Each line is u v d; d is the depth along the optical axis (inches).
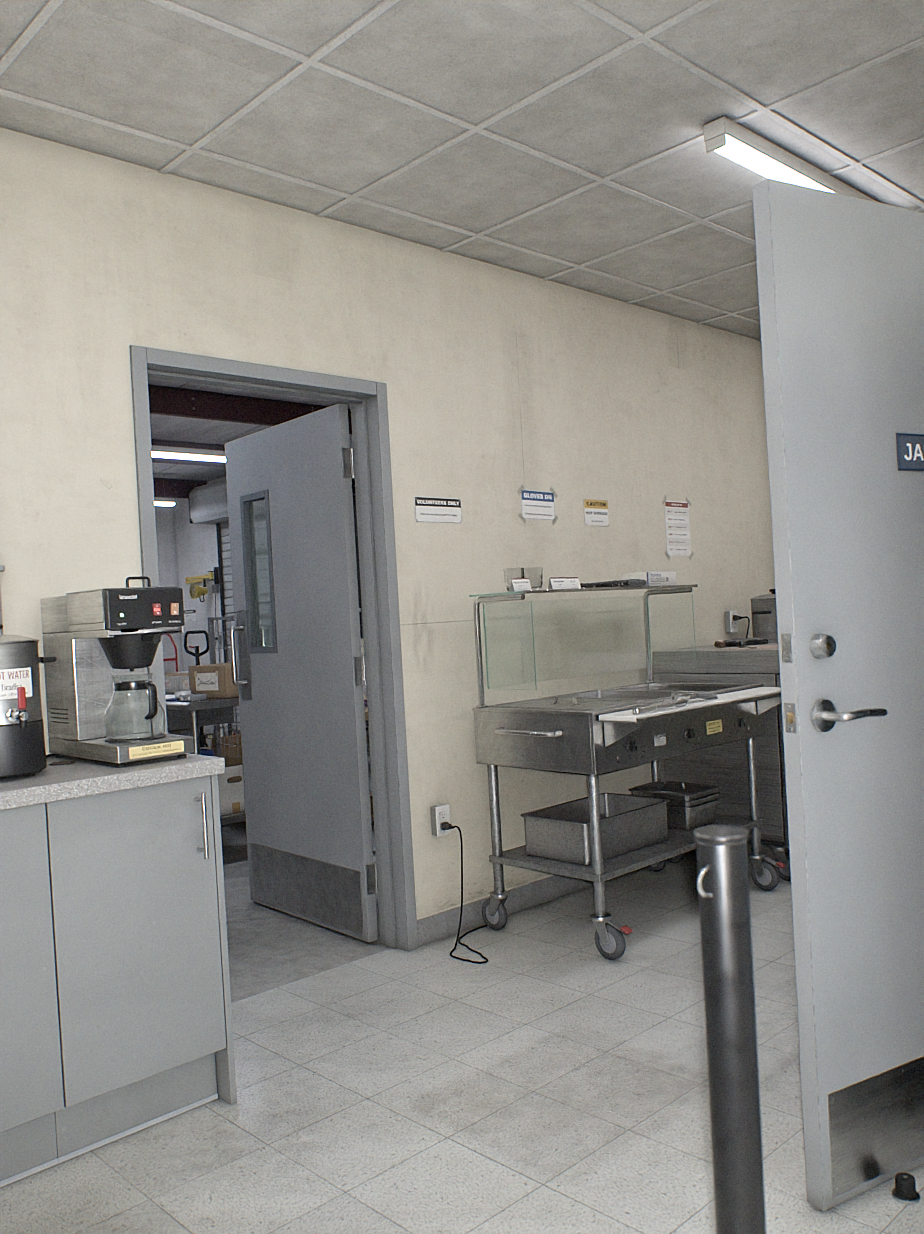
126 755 99.36
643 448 194.08
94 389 119.32
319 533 157.58
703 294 189.60
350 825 154.69
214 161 124.36
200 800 101.08
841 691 81.32
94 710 106.81
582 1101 100.22
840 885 80.76
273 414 345.63
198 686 214.84
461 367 161.23
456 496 159.44
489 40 101.34
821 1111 79.20
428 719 153.69
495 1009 124.98
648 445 195.23
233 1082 103.80
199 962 101.68
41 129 113.87
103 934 94.97
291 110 113.05
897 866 84.03
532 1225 80.24
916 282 87.01
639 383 193.97
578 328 181.87
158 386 314.73
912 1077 84.30
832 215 82.21
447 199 139.84
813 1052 79.28
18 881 89.81
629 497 190.44
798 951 80.16
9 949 89.04
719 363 213.91
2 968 88.57
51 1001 91.39
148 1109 100.04
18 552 112.58
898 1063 83.58
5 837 89.19
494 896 154.69
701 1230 78.29
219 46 99.66
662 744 149.95
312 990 134.96
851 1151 80.65
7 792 87.93
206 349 129.80
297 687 164.54
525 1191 85.07
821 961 79.55
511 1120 97.24
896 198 147.91
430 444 156.03
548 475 174.75
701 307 197.93
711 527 209.41
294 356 139.17
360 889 153.34
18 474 112.88
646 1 96.12
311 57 102.18
